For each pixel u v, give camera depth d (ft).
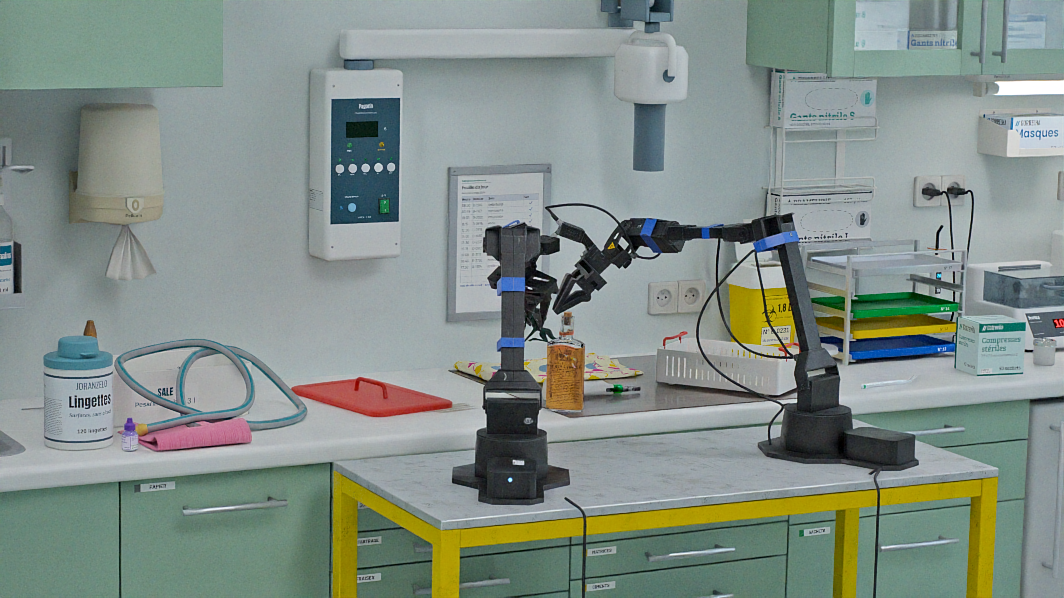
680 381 16.717
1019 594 17.615
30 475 14.020
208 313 16.450
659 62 16.773
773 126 18.168
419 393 16.149
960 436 17.162
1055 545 17.580
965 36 17.619
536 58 17.295
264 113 16.426
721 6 17.924
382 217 16.585
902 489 14.615
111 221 15.498
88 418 14.439
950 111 18.998
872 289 18.905
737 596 16.496
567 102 17.459
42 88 14.601
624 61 16.923
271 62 16.396
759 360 16.434
